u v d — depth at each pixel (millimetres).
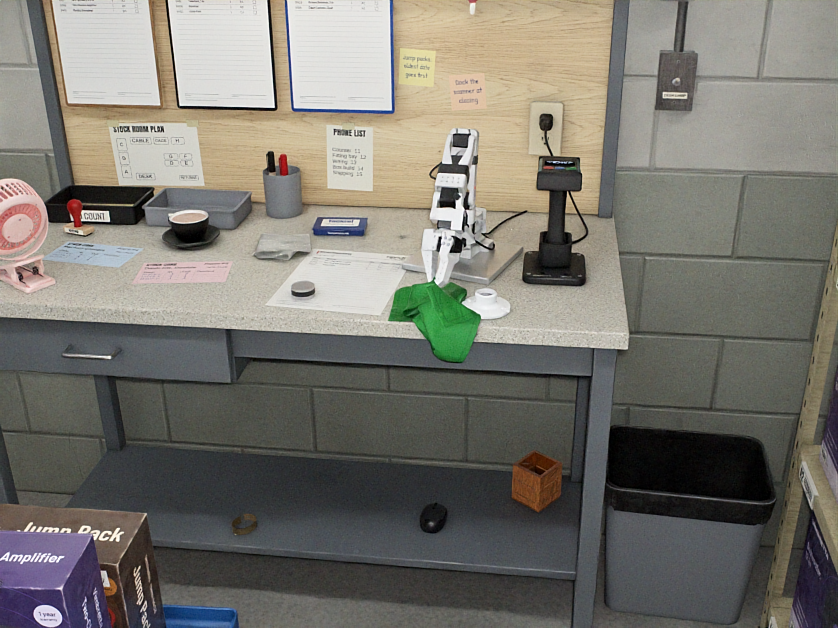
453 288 1788
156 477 2475
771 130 2073
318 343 1780
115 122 2217
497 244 1981
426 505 2320
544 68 2039
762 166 2110
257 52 2075
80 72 2143
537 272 1843
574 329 1663
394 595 2397
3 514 1121
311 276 1875
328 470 2495
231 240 2050
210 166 2235
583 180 2134
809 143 2075
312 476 2472
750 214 2160
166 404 2597
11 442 2724
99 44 2111
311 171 2208
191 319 1747
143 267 1923
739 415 2386
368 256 1963
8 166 2347
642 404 2408
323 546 2226
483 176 2160
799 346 2284
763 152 2096
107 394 2509
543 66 2037
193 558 2528
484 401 2463
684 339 2315
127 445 2608
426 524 2260
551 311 1727
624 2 1946
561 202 1822
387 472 2485
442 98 2095
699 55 2025
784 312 2252
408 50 2059
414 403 2493
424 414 2504
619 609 2330
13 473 2774
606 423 1764
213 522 2309
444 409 2490
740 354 2313
